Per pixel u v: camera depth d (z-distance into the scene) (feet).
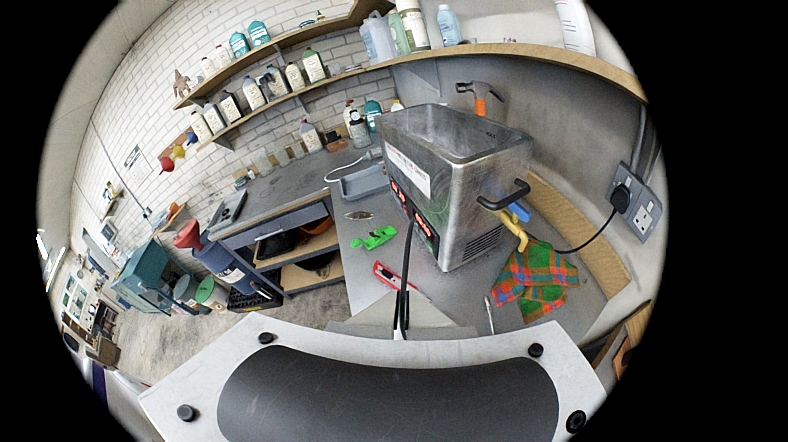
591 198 0.603
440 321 0.251
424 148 0.806
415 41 1.196
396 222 1.705
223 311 4.595
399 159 1.229
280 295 4.559
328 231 3.748
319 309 4.174
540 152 1.045
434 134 1.549
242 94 3.040
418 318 0.271
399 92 3.494
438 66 1.869
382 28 1.853
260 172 4.180
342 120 3.894
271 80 2.642
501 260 1.078
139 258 3.386
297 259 3.522
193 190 4.096
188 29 1.572
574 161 0.702
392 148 1.276
